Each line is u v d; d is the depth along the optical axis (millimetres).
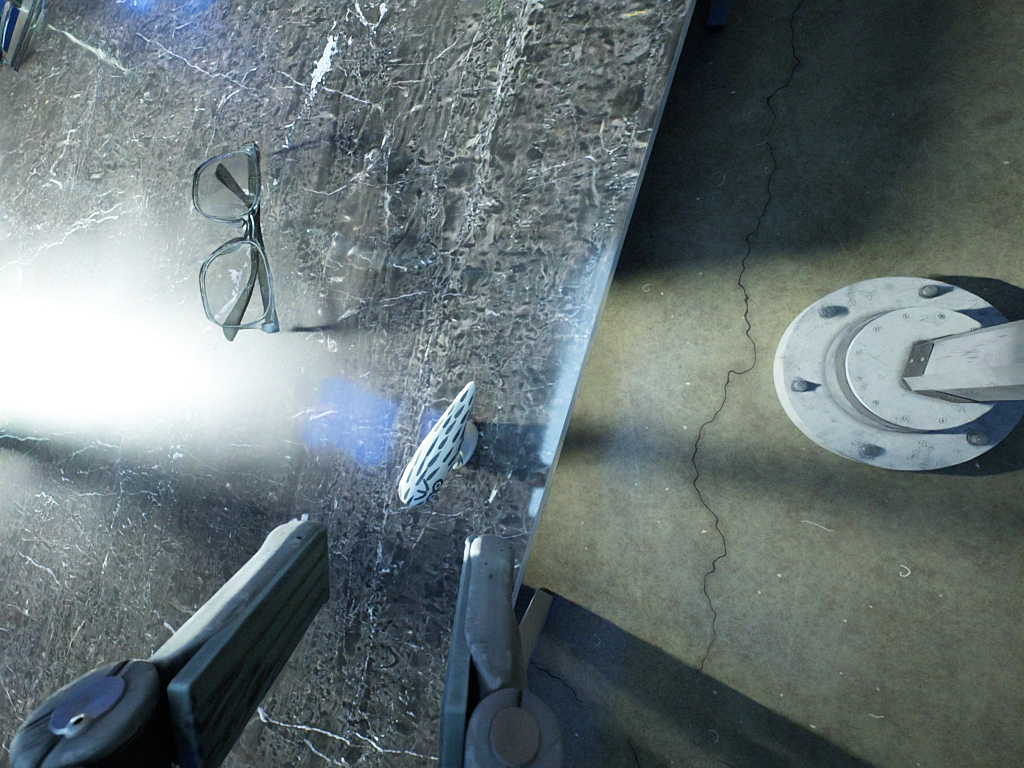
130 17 341
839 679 697
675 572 797
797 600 728
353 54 250
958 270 699
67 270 333
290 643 87
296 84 264
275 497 235
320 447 227
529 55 208
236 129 280
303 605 92
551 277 192
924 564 675
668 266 861
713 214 842
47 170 361
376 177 234
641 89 187
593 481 867
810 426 709
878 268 738
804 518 736
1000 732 625
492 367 197
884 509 700
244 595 76
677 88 893
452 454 170
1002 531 648
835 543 718
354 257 233
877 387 633
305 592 94
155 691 59
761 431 773
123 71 336
